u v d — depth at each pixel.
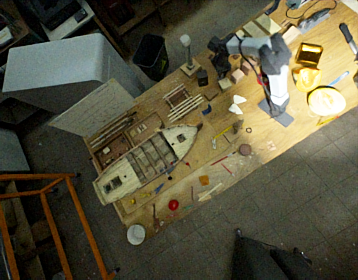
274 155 0.935
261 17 1.097
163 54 1.810
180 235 1.696
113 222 1.847
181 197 0.986
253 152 0.958
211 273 1.585
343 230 1.464
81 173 2.029
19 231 1.680
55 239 1.715
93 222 1.889
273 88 0.777
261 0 2.009
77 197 1.785
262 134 0.967
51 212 2.007
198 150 1.000
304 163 1.609
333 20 1.012
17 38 1.488
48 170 2.122
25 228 1.675
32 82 1.262
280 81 0.715
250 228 1.593
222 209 1.669
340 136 1.596
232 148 0.983
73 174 1.921
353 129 1.588
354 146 1.561
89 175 2.004
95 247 1.633
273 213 1.581
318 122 0.924
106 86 0.894
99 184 0.823
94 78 1.168
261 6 1.994
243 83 1.042
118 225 1.831
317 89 0.907
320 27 1.018
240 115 1.010
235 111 1.020
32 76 1.273
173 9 2.223
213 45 0.862
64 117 0.912
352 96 0.918
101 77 1.198
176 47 2.107
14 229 1.694
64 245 1.902
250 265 1.036
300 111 0.951
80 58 1.221
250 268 1.016
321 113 0.862
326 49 0.988
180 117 1.040
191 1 2.193
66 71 1.223
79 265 1.830
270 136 0.957
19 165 1.981
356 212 1.471
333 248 1.455
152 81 2.080
